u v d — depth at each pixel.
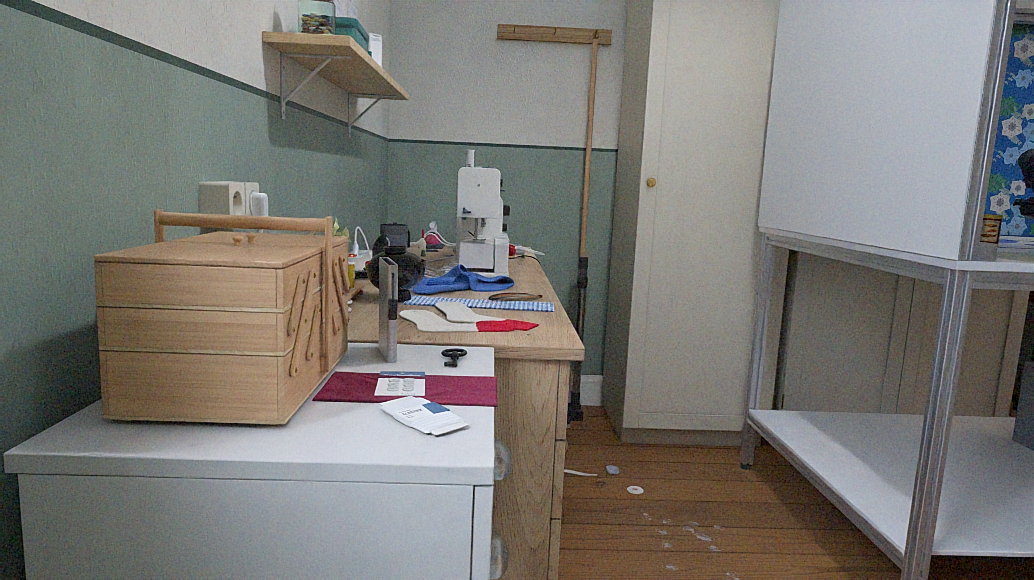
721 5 2.337
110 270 0.658
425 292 1.511
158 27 0.895
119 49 0.805
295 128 1.524
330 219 0.804
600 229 2.942
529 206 2.915
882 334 2.570
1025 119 2.305
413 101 2.828
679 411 2.571
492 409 0.779
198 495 0.620
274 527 0.627
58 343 0.712
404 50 2.794
